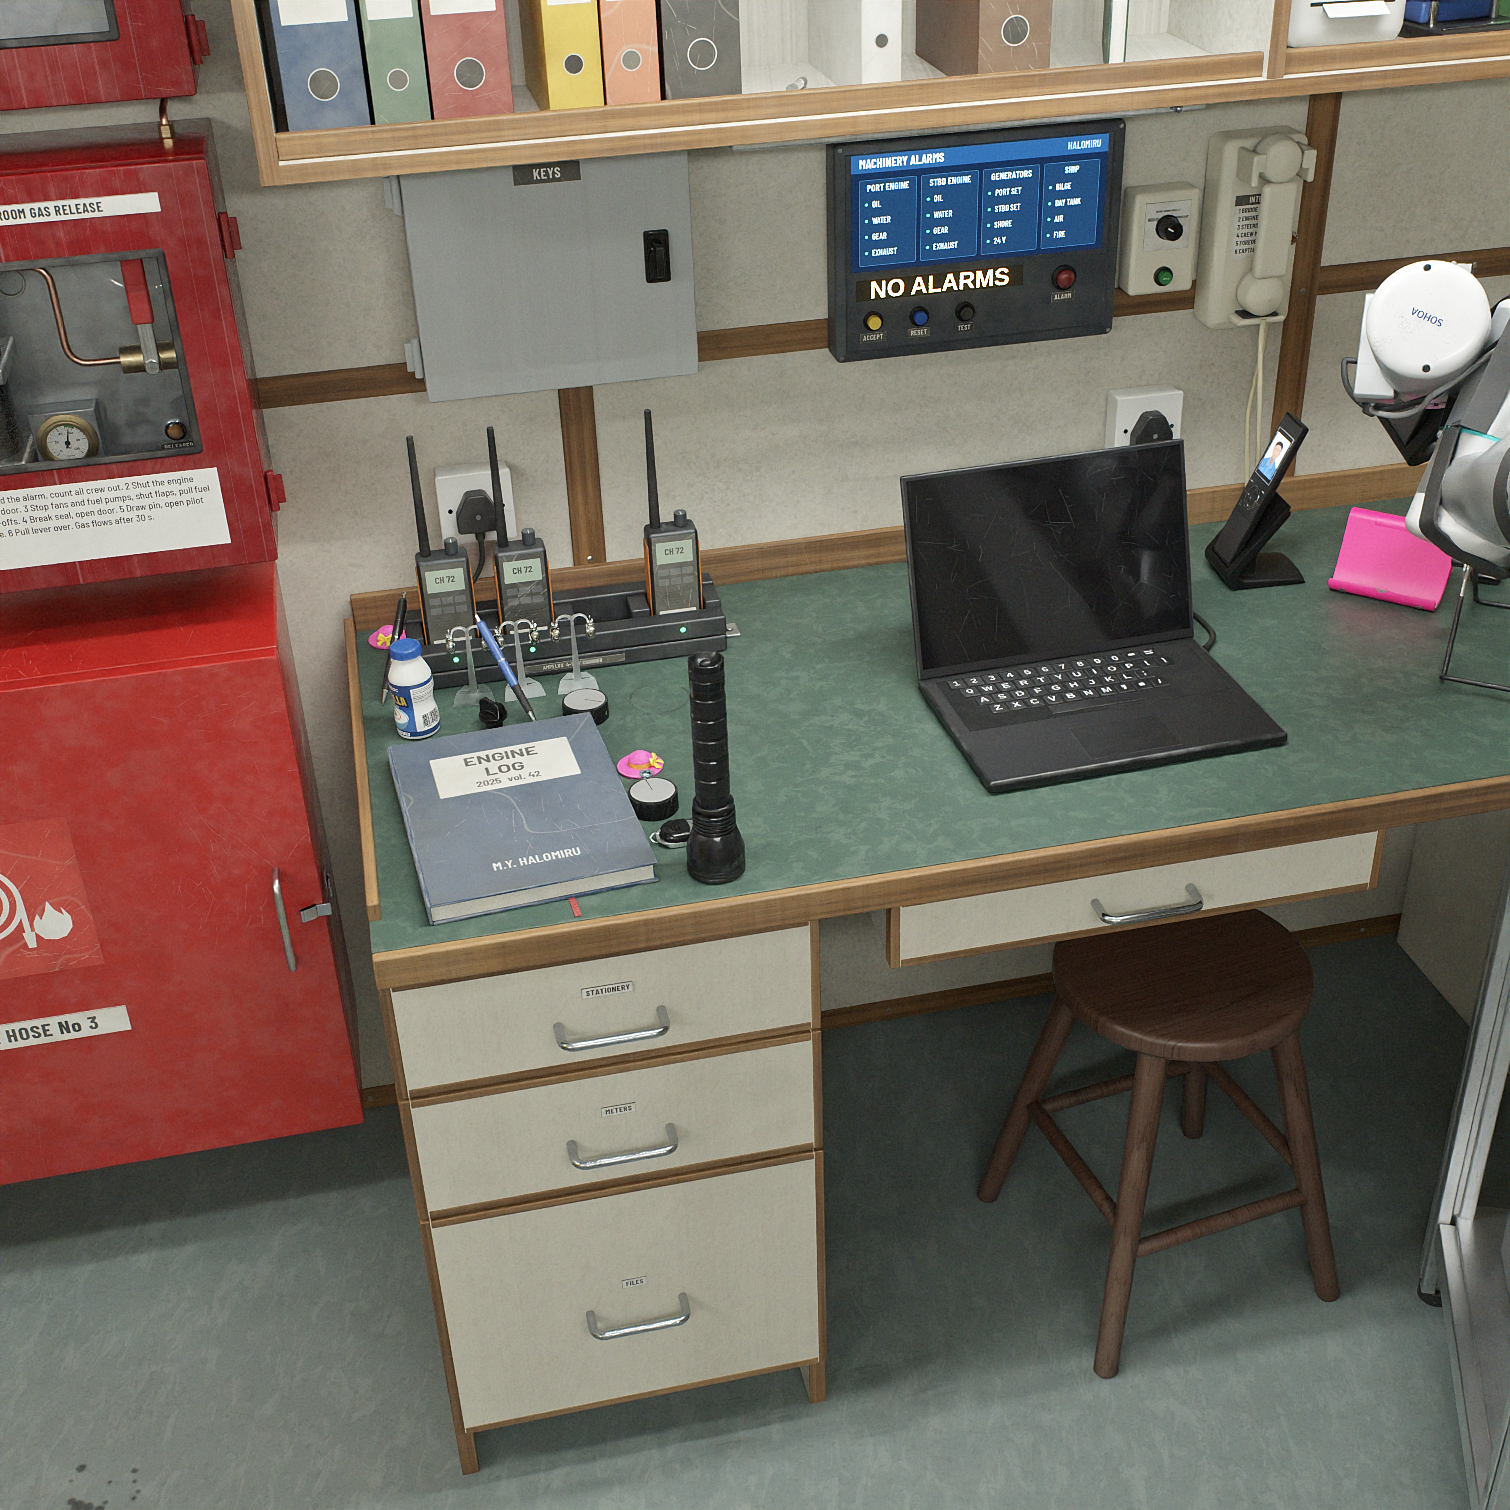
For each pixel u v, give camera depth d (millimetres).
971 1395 2195
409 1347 2281
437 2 1718
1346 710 2026
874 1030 2754
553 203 1976
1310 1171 2208
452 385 2051
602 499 2256
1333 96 2196
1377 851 1923
